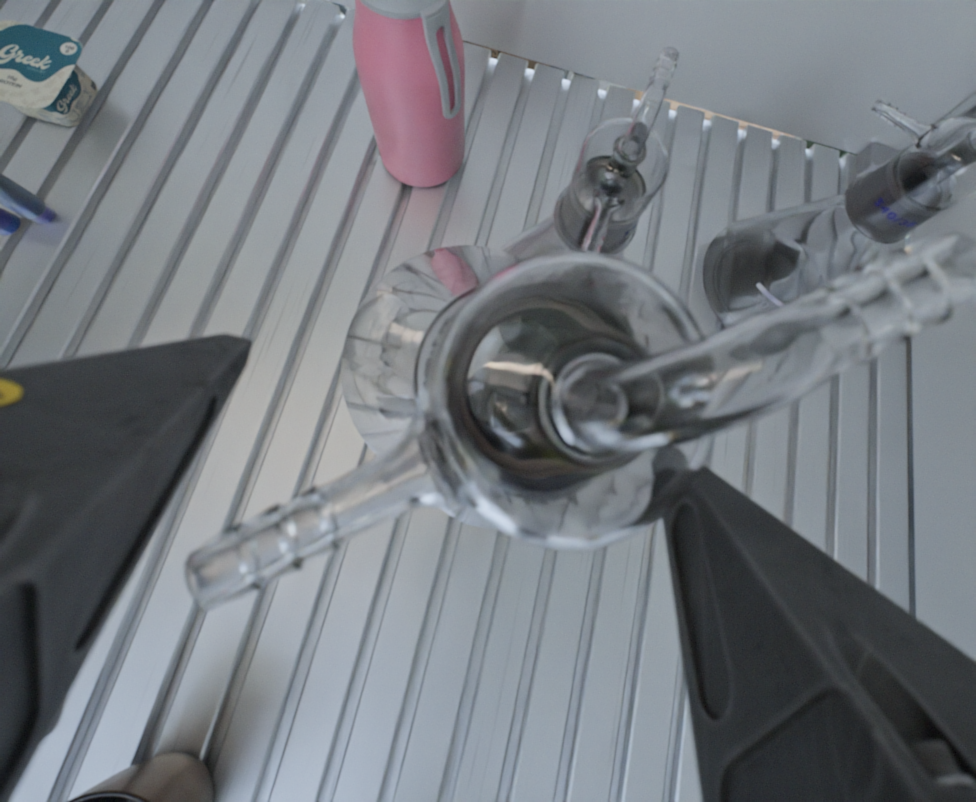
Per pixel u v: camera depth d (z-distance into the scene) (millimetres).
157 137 469
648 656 411
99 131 462
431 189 498
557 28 516
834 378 519
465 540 414
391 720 372
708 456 473
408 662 384
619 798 386
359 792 358
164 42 497
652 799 384
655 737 396
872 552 471
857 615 77
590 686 399
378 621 399
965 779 55
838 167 587
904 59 473
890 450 496
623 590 422
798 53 489
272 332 436
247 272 447
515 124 548
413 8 317
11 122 452
